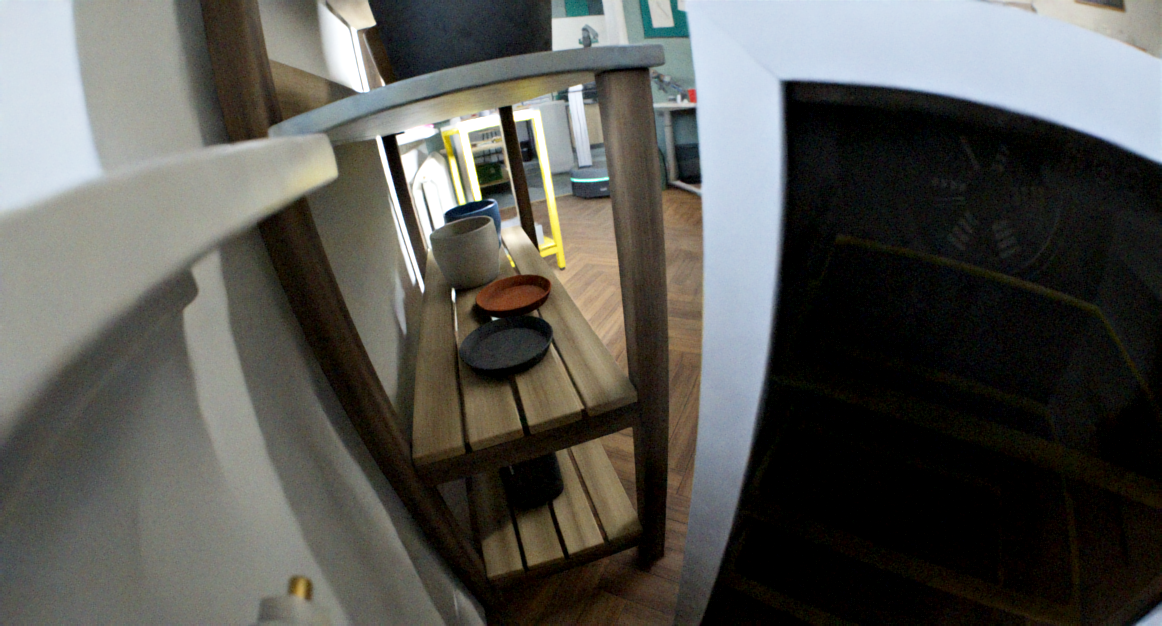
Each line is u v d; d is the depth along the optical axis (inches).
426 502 19.99
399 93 10.79
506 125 42.05
